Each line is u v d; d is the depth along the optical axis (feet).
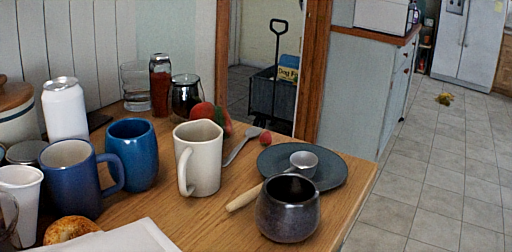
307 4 6.458
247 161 2.059
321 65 6.795
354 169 2.030
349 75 6.883
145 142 1.621
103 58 2.506
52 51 2.095
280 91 8.026
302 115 7.347
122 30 2.585
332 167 1.969
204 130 1.827
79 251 1.001
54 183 1.333
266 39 13.516
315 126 7.343
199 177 1.672
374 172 2.018
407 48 7.442
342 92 7.090
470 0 12.500
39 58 2.020
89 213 1.462
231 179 1.889
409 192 6.977
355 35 6.475
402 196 6.849
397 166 7.906
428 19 15.164
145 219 1.220
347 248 5.529
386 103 6.728
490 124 10.546
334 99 7.236
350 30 6.488
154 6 2.839
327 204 1.729
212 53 3.748
